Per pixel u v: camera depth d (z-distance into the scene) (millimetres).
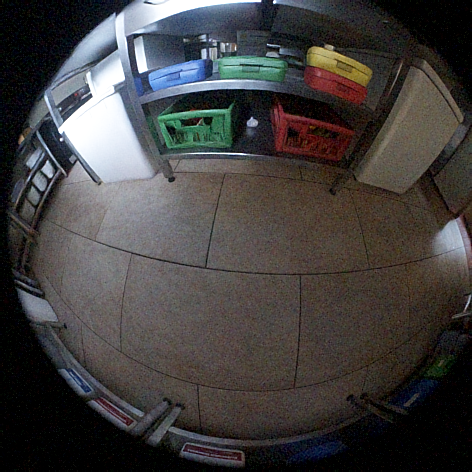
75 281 336
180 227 561
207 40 518
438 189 1111
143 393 168
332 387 255
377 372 246
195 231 558
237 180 700
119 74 317
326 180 751
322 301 452
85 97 519
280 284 482
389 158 519
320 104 614
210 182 685
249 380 296
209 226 573
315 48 196
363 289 469
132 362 247
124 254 474
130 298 391
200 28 217
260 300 452
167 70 238
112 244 485
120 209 579
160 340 336
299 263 522
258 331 397
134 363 248
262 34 339
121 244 493
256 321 415
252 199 650
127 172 617
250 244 549
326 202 673
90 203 580
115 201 601
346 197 703
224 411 202
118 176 632
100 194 619
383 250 560
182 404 190
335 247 560
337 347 355
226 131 471
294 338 385
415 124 298
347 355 331
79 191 625
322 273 508
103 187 649
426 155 394
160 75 245
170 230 551
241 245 545
